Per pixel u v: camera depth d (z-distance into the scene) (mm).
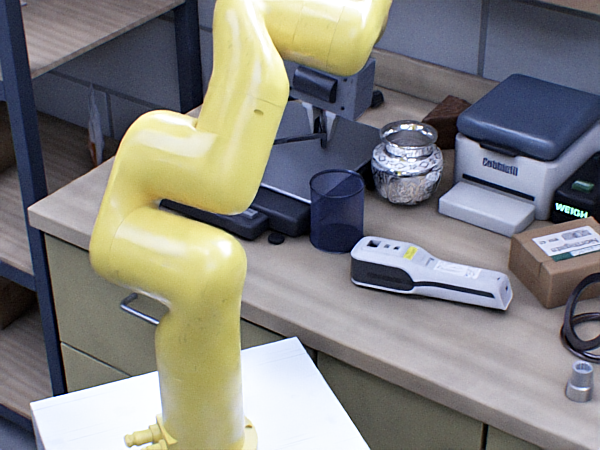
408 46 2192
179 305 1301
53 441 1490
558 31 1999
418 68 2174
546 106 1876
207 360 1348
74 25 2300
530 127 1821
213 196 1296
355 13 1336
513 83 1942
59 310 2029
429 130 1885
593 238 1716
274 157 1941
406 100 2200
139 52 2617
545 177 1820
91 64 2728
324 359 1690
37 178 2231
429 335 1638
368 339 1633
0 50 2094
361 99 1857
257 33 1297
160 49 2575
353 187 1817
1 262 2411
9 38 2064
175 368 1358
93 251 1337
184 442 1419
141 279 1312
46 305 2387
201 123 1308
